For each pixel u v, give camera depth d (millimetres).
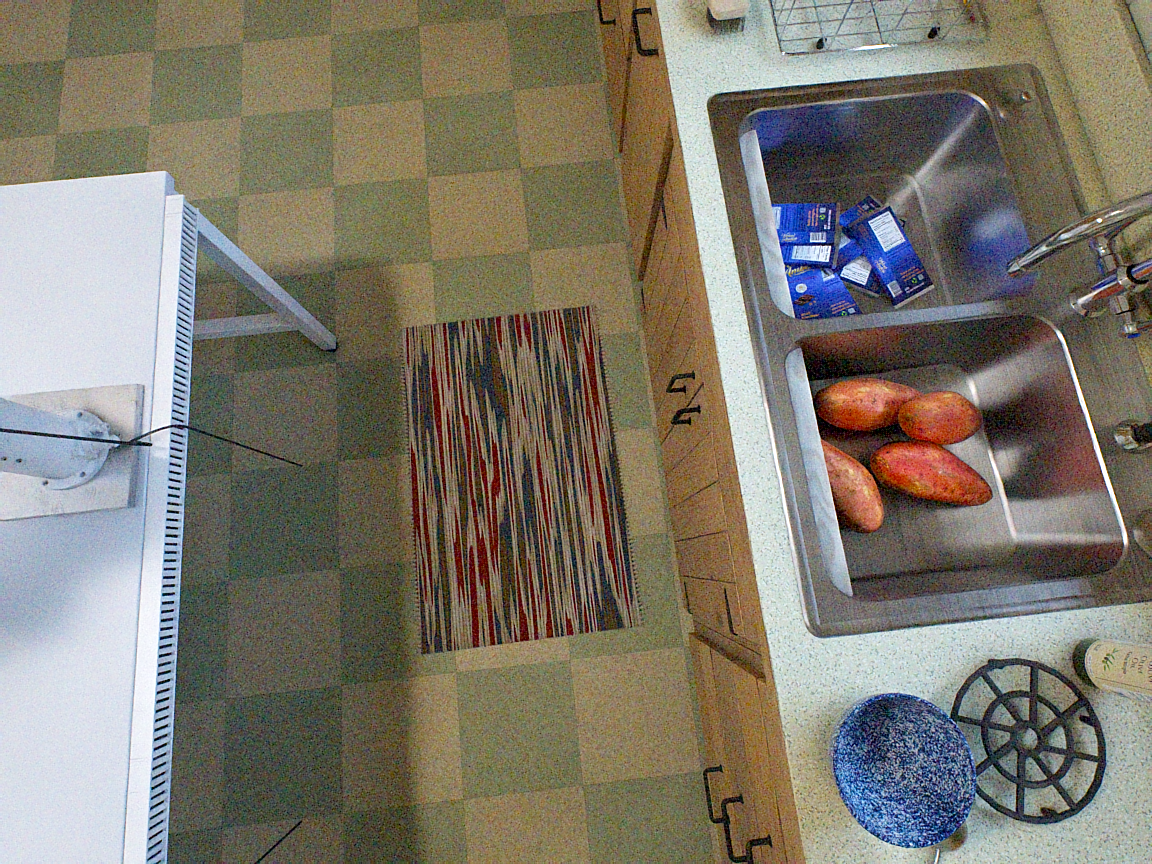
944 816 640
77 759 833
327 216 1923
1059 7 941
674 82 948
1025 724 707
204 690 1593
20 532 907
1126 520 780
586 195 1934
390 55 2069
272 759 1553
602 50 2067
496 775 1540
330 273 1877
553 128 1995
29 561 897
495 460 1727
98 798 822
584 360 1796
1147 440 775
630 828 1510
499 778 1538
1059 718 709
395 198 1937
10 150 1990
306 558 1672
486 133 1992
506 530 1680
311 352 1815
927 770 681
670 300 1266
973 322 861
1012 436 942
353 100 2026
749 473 801
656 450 1736
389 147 1982
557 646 1613
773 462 804
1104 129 888
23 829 813
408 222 1916
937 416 866
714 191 901
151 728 845
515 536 1676
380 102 2024
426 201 1934
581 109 2011
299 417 1768
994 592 760
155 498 921
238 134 1998
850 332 848
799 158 1049
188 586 1657
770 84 945
